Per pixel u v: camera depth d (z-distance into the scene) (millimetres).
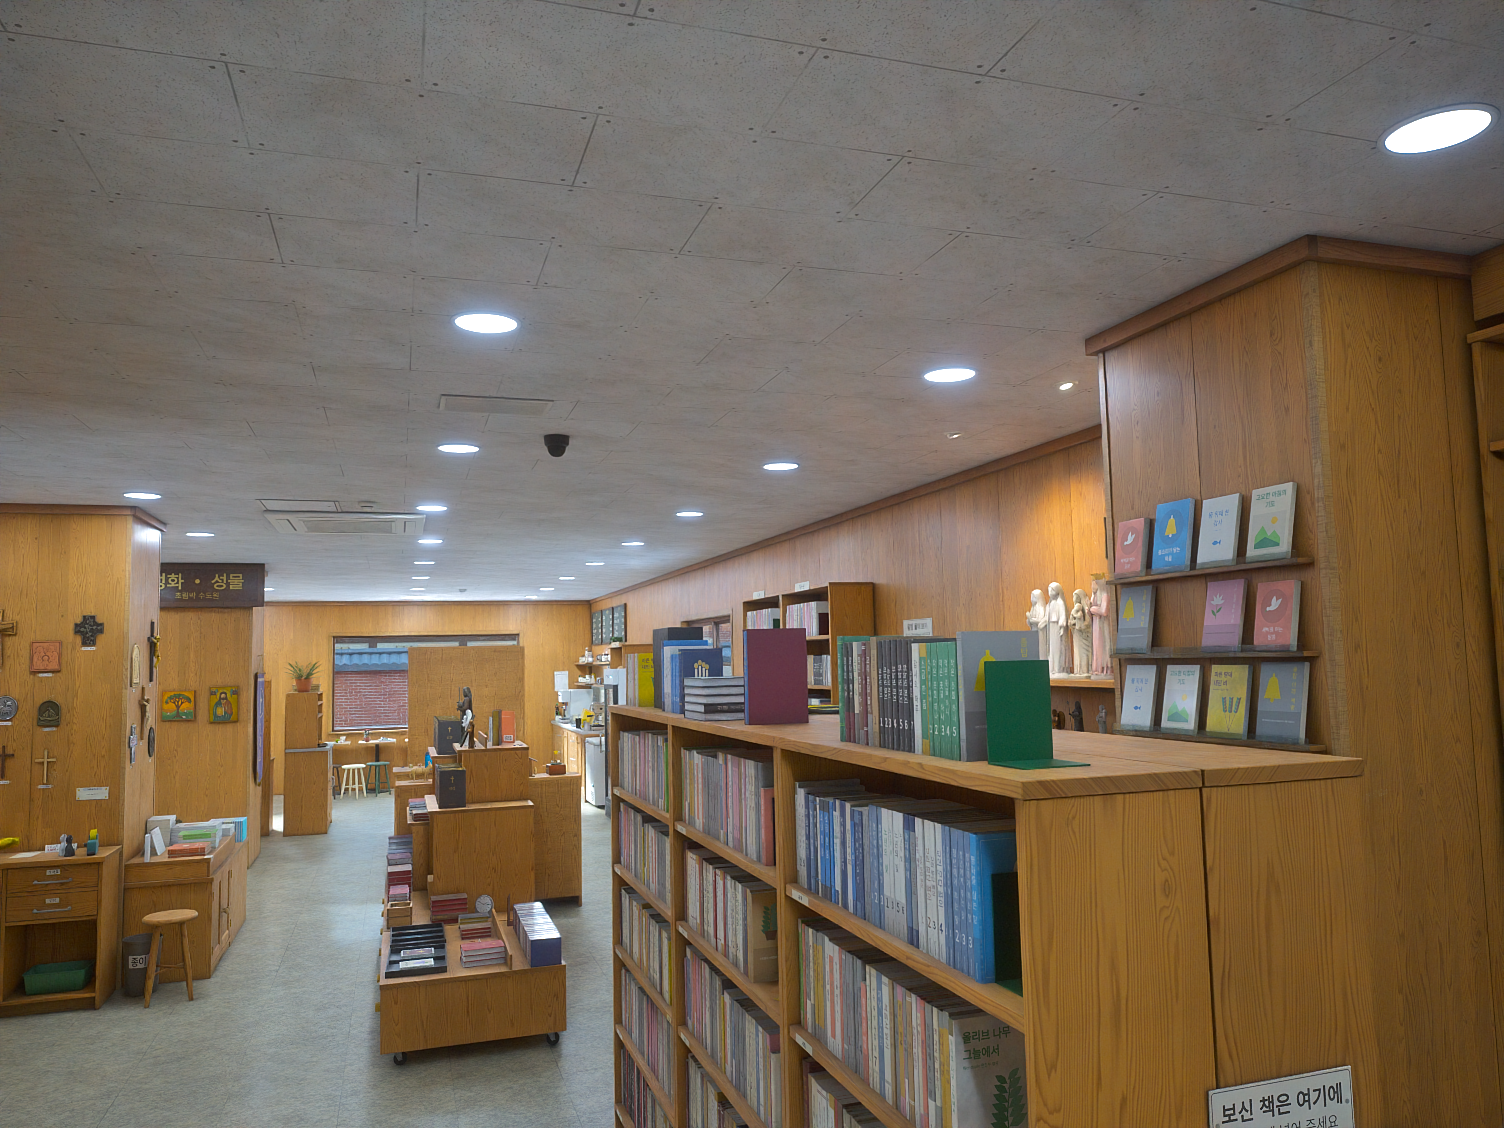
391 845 7245
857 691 1975
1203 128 1993
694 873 2935
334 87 1786
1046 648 4778
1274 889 1458
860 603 6748
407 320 2998
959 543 5766
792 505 6809
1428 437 2621
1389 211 2394
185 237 2390
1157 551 2992
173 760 9451
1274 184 2241
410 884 6281
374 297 2806
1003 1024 1591
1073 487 4795
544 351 3325
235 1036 5203
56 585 6094
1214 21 1654
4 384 3566
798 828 2180
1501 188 2286
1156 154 2094
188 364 3381
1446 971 2493
